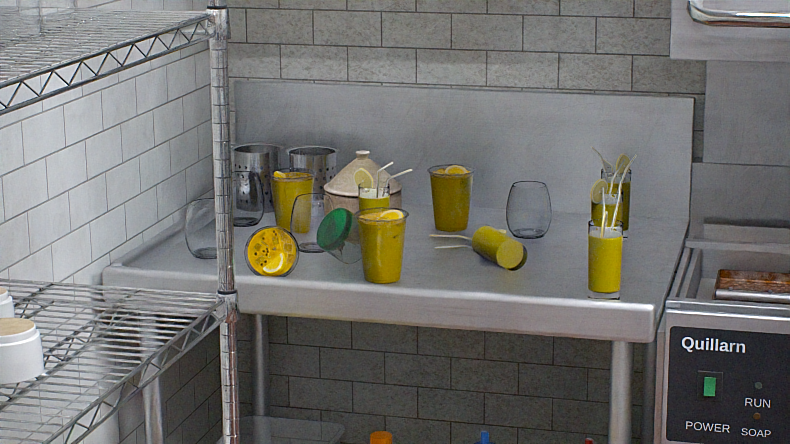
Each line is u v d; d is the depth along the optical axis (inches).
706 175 124.15
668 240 121.21
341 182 121.32
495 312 104.31
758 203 123.66
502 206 131.17
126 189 116.91
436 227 124.84
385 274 110.25
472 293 104.64
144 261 115.55
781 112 121.51
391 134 132.09
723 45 97.28
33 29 77.65
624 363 105.05
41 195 103.93
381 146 132.57
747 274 122.92
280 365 140.87
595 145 127.94
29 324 75.74
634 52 126.19
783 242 122.04
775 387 100.94
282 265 111.47
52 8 85.43
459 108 130.06
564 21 127.01
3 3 97.63
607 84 127.36
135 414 120.86
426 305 105.43
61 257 107.25
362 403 139.74
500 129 129.62
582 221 127.03
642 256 116.89
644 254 117.41
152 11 83.98
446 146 131.14
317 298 107.31
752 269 123.96
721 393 101.84
